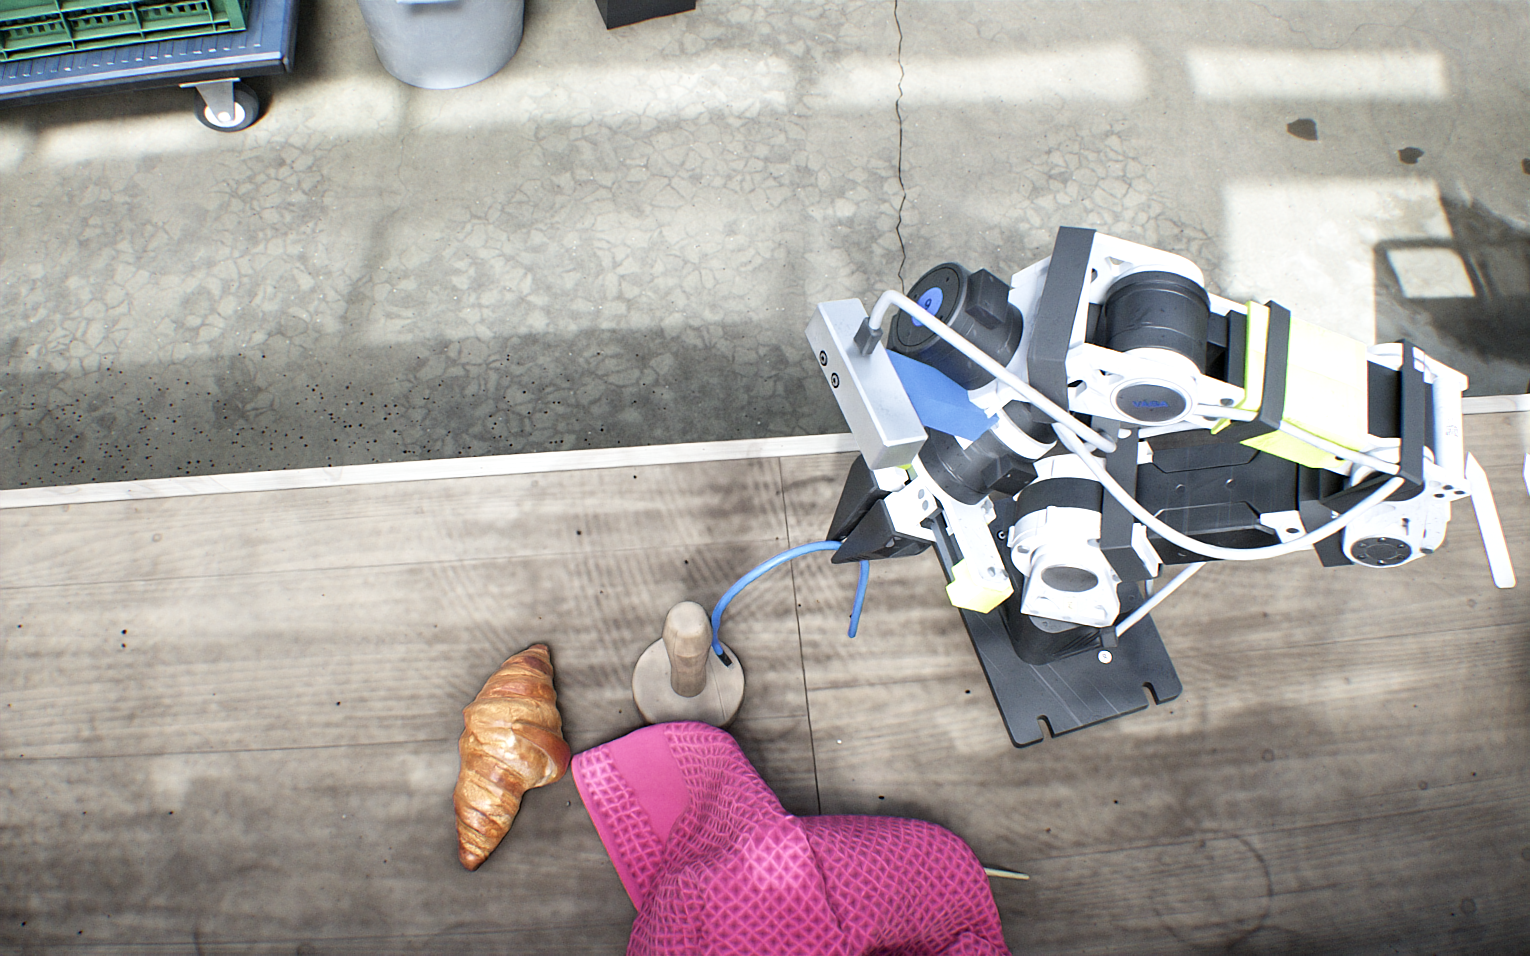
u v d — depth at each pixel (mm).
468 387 2156
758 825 908
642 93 2417
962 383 871
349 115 2383
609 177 2336
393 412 2133
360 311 2210
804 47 2475
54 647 1102
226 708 1086
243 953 1004
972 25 2513
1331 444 817
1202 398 831
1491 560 1172
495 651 1115
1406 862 1057
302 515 1160
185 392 2139
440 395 2148
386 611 1126
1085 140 2404
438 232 2279
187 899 1020
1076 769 1086
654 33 2480
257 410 2129
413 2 2178
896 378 814
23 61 2174
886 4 2528
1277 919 1037
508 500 1172
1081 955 1024
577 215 2300
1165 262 839
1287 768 1090
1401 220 2358
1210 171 2385
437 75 2378
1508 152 2442
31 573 1129
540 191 2320
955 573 916
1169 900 1043
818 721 1098
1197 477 967
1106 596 1023
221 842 1040
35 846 1030
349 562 1144
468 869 1034
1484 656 1134
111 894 1018
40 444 2093
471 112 2391
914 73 2456
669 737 1036
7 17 2093
